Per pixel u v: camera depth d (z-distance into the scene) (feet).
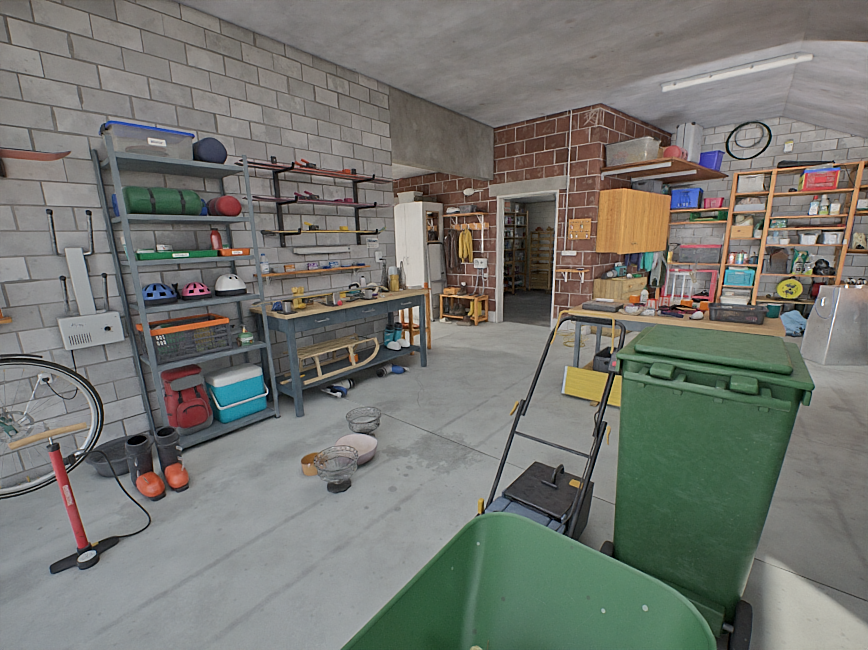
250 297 8.979
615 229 16.116
